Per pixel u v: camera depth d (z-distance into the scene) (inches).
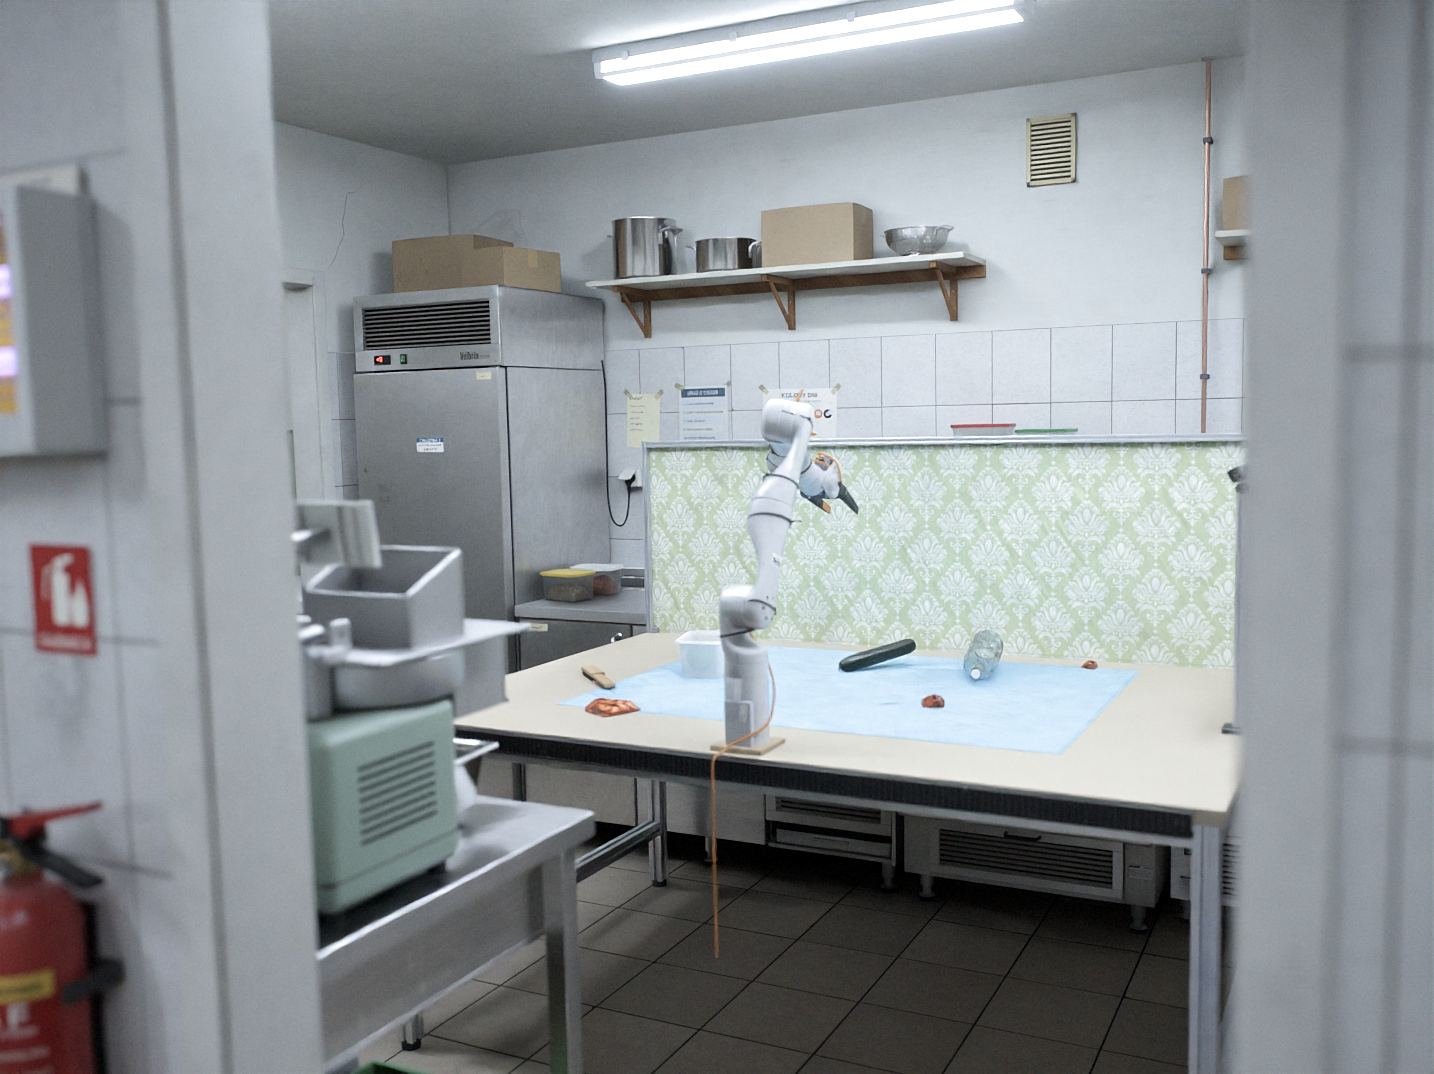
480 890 73.12
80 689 55.14
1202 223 160.84
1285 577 32.73
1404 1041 32.93
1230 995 112.64
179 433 50.30
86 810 50.86
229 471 52.10
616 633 173.51
